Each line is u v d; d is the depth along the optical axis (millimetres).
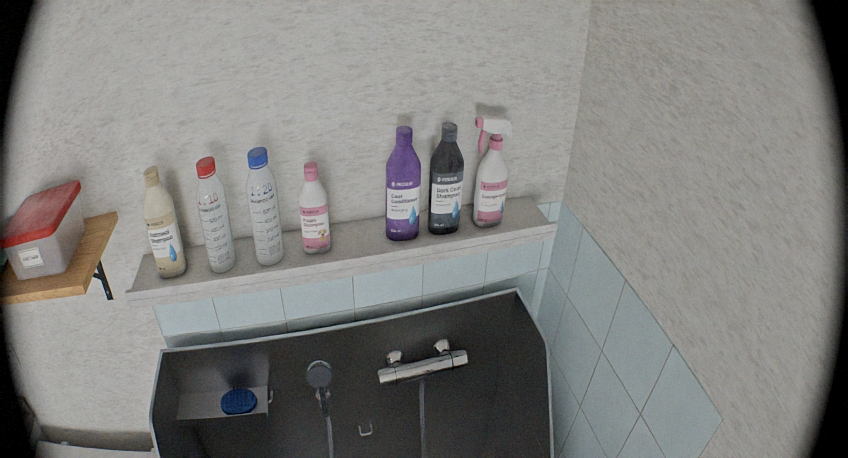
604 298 978
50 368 812
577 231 1081
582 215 1062
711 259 623
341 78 814
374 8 770
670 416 729
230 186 830
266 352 987
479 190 941
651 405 797
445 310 1112
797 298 408
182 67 681
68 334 801
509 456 1278
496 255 1155
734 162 546
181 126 732
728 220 573
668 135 716
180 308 904
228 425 1064
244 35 705
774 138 444
